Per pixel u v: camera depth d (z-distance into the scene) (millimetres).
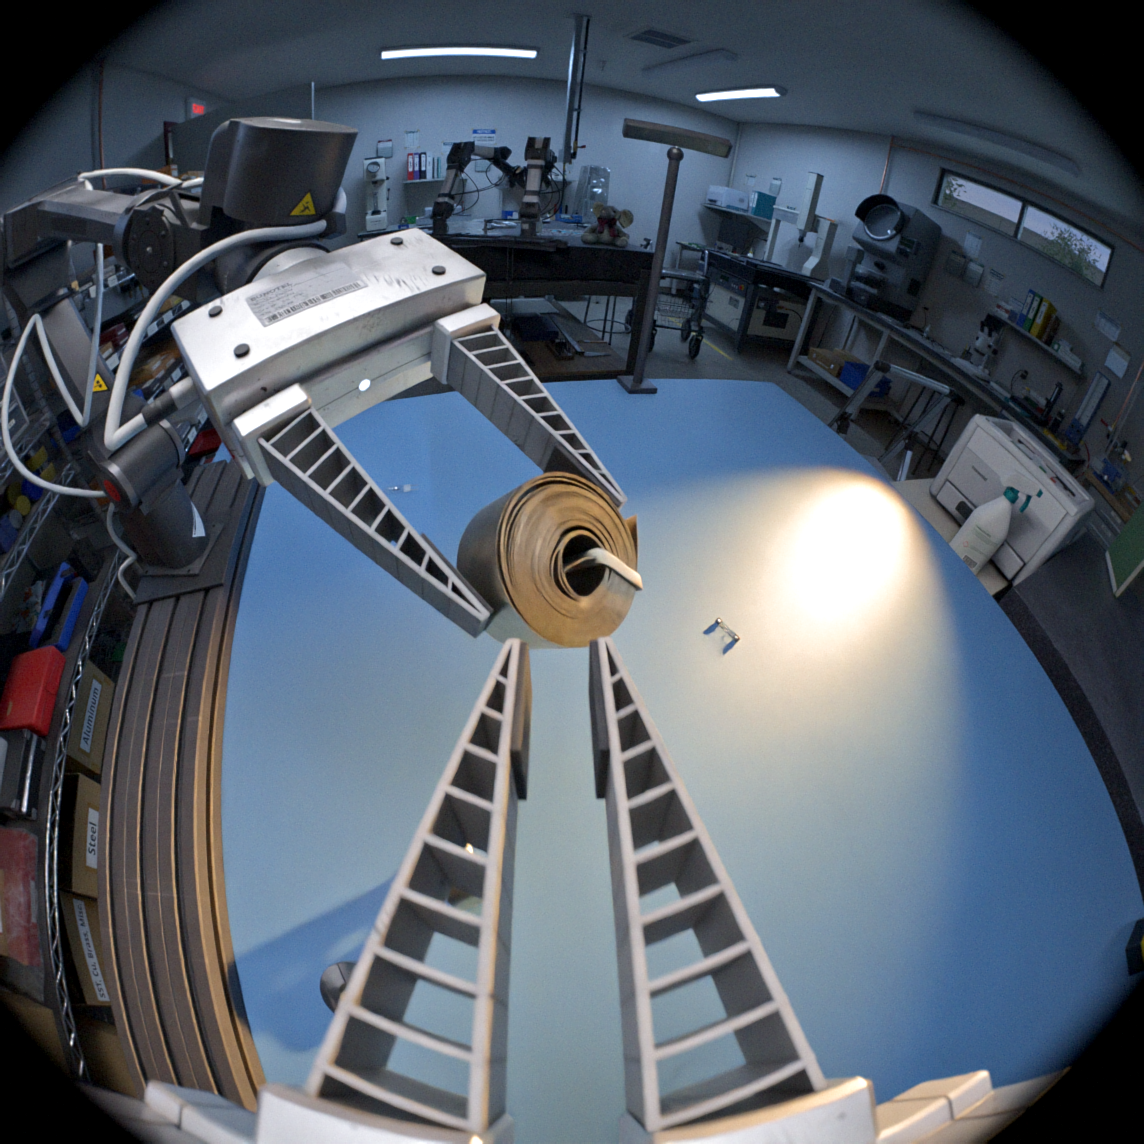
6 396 149
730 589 481
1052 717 367
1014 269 1552
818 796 326
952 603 498
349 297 138
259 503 509
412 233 165
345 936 231
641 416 729
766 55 1317
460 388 177
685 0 882
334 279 140
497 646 411
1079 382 1381
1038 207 1104
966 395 2315
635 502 568
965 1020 151
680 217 4207
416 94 2481
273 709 342
